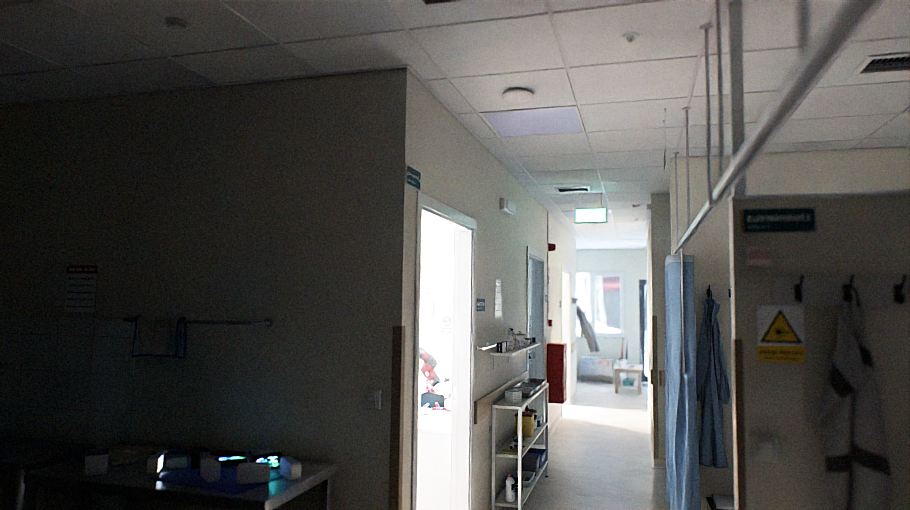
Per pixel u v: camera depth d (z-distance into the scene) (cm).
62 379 347.3
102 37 275.5
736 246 226.8
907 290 209.3
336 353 303.3
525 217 621.7
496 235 493.9
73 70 316.9
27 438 332.4
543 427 562.8
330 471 289.1
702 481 463.6
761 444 217.7
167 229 336.7
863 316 206.1
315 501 300.1
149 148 344.5
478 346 435.3
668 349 443.9
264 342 314.7
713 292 470.3
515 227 570.6
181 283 331.4
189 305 328.9
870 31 259.2
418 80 321.1
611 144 449.6
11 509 281.1
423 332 632.9
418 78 320.1
